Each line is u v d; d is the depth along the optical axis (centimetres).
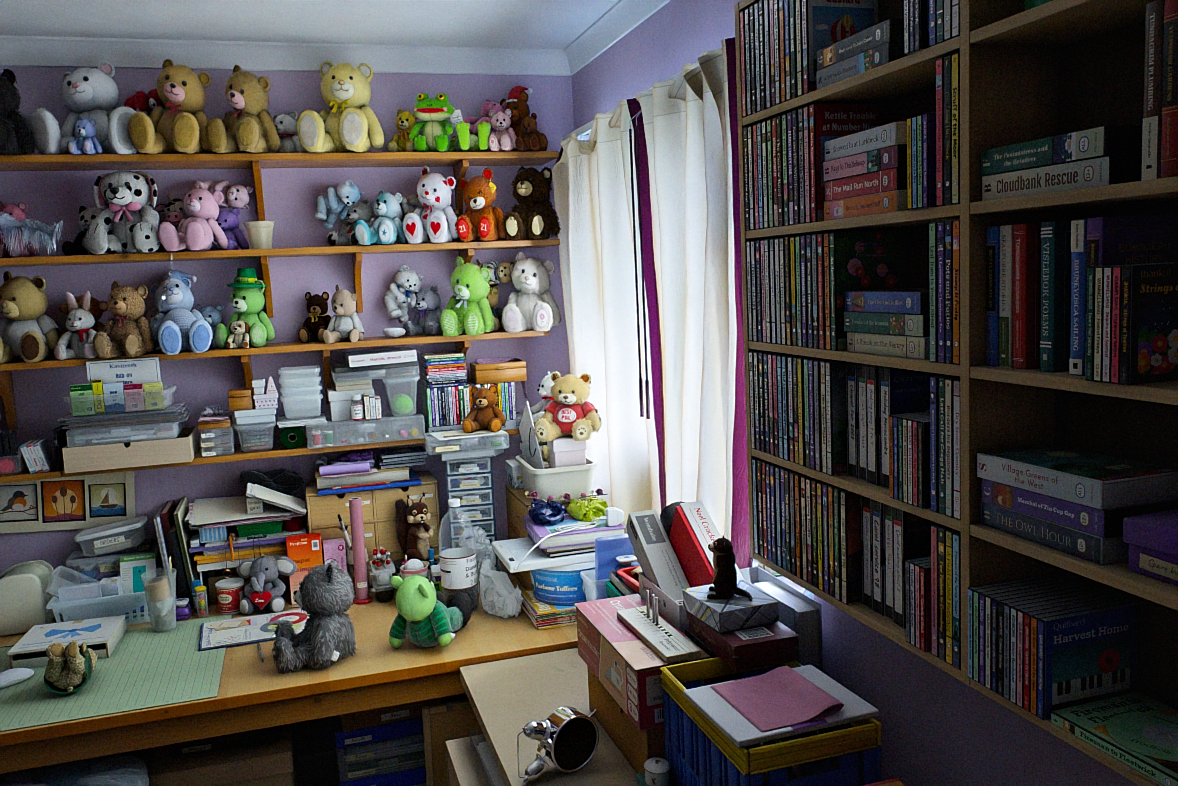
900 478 140.6
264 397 291.2
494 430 295.4
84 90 273.3
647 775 172.4
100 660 252.1
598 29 294.3
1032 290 118.2
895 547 147.8
